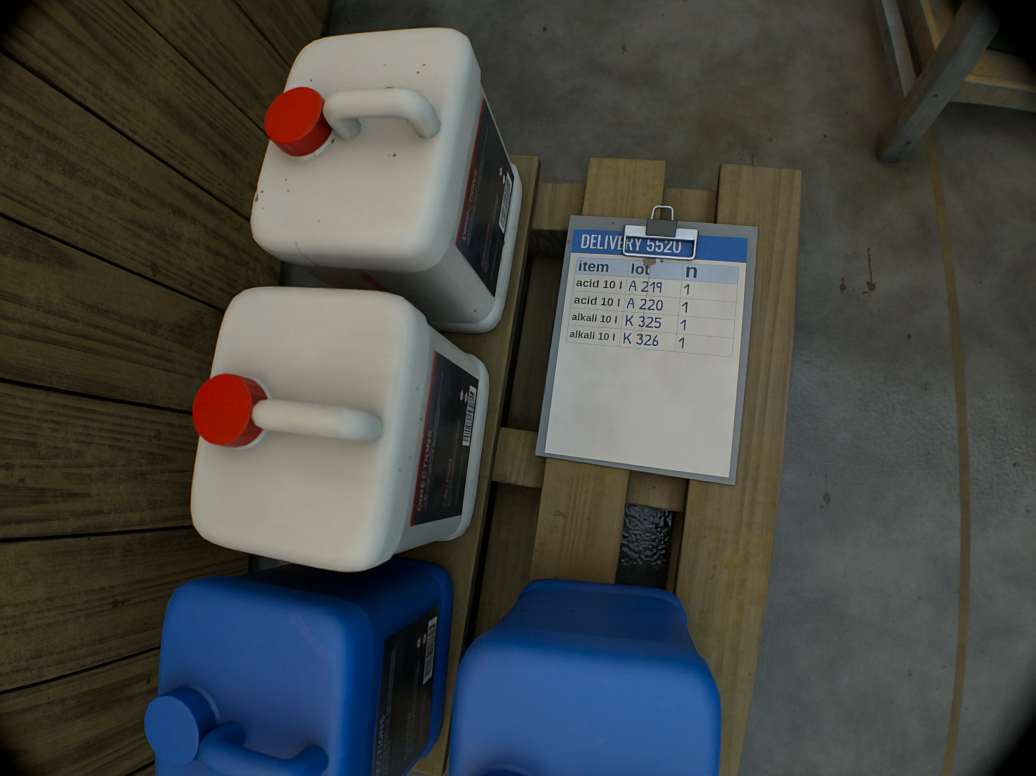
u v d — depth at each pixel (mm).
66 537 531
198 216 707
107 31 532
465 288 557
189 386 702
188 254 694
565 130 867
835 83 783
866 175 752
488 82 913
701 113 822
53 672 495
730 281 629
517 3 929
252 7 773
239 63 761
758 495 590
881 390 706
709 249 640
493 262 617
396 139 453
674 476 610
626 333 646
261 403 394
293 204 465
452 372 534
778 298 618
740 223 641
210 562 742
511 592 751
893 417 697
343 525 409
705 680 343
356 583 517
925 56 640
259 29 798
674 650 370
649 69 853
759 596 573
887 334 715
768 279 624
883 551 675
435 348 490
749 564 581
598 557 617
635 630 430
